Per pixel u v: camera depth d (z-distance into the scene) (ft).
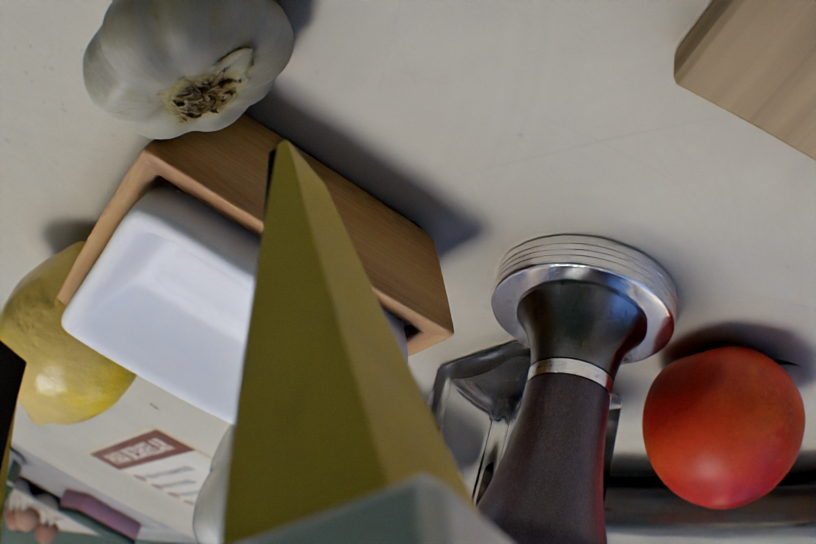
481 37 0.596
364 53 0.641
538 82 0.618
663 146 0.636
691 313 0.818
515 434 0.734
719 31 0.483
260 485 0.215
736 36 0.481
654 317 0.779
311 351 0.246
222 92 0.579
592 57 0.582
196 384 0.965
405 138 0.715
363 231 0.742
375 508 0.174
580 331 0.759
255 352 0.263
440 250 0.846
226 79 0.572
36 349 0.933
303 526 0.181
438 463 0.251
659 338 0.808
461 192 0.758
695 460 0.772
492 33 0.589
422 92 0.662
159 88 0.548
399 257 0.754
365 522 0.173
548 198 0.731
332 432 0.215
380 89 0.672
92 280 0.748
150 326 0.937
